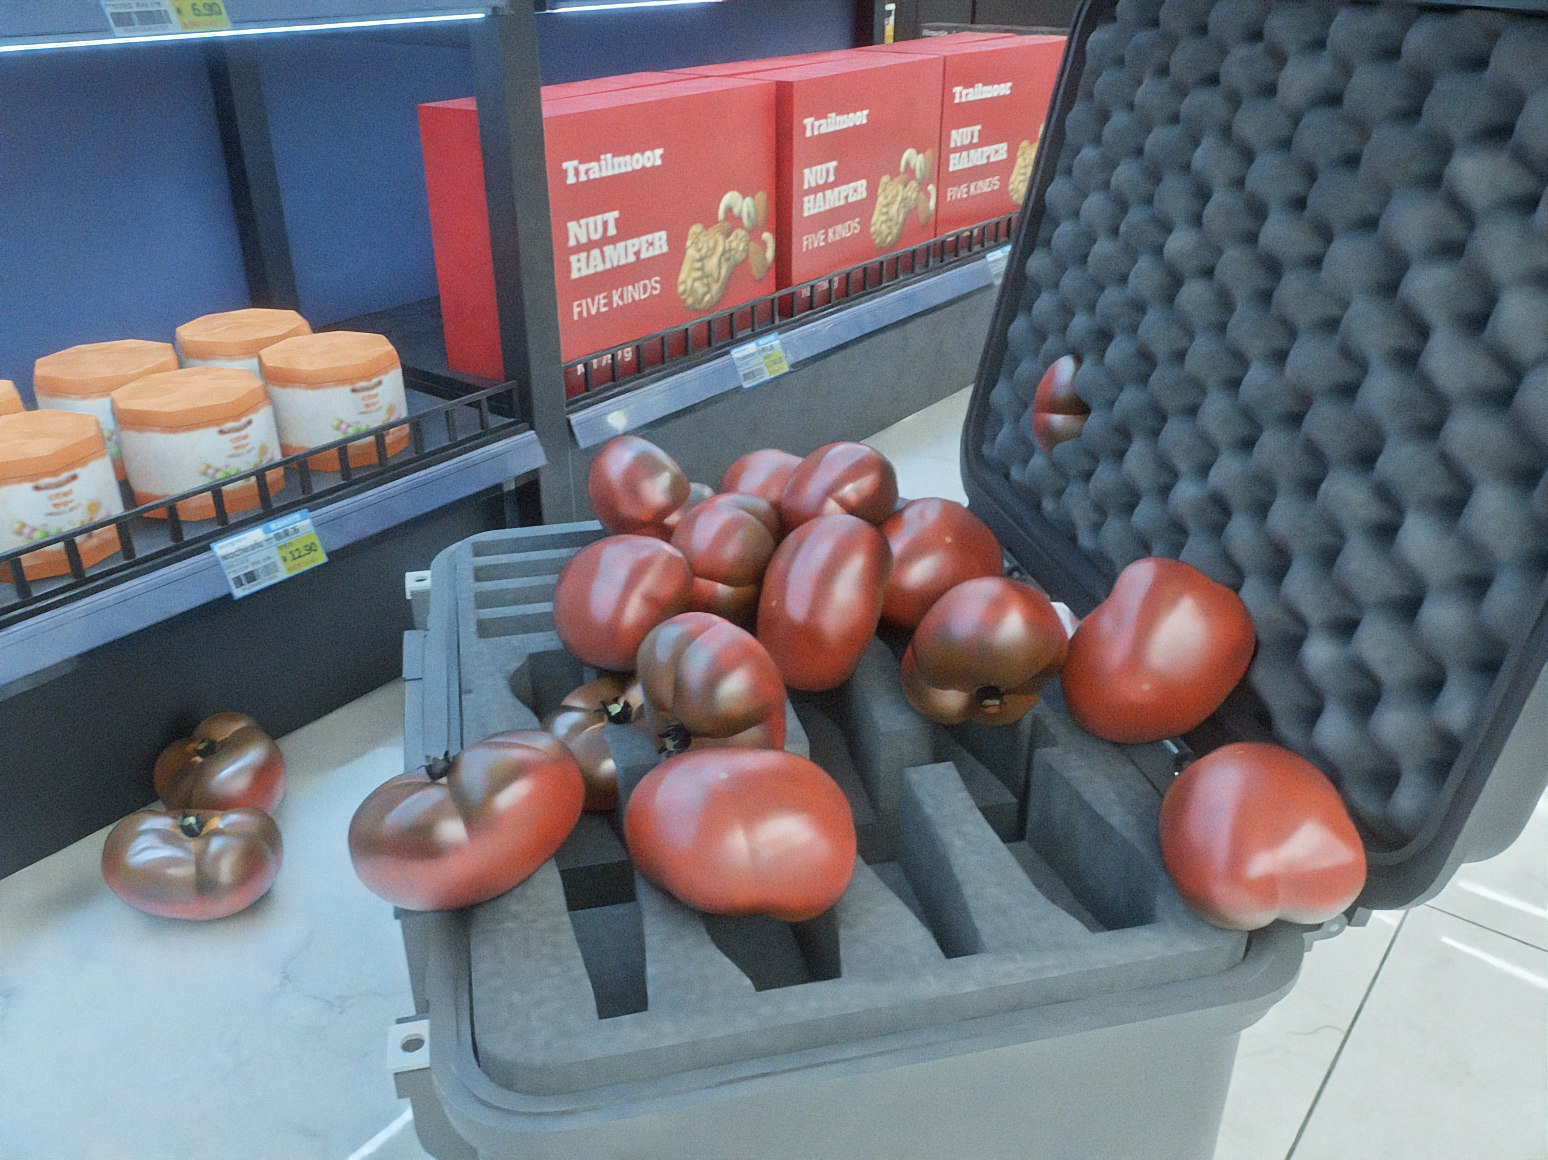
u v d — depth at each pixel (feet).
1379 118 1.913
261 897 2.619
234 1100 2.165
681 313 3.777
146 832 2.469
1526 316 1.615
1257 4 2.230
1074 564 2.609
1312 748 1.950
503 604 2.687
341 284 4.161
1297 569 1.991
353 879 2.666
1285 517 2.012
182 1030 2.304
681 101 3.535
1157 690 2.018
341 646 3.184
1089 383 2.625
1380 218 1.952
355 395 2.970
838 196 4.214
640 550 2.248
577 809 1.767
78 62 3.356
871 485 2.445
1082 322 2.676
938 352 5.161
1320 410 1.962
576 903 2.203
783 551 2.320
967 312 5.260
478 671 2.375
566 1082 1.568
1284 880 1.643
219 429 2.719
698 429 4.071
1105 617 2.069
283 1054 2.253
